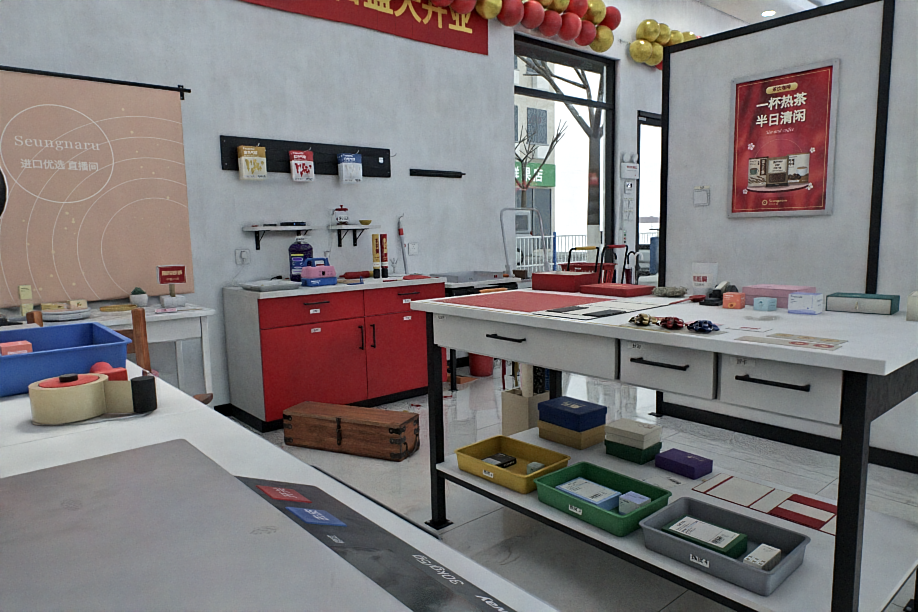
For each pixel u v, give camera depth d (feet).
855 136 9.204
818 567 5.171
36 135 9.977
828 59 9.371
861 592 4.810
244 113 12.347
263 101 12.576
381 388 12.895
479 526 7.724
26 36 9.974
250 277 12.705
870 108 9.026
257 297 11.039
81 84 10.317
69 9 10.318
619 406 12.743
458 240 16.255
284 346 11.408
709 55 10.740
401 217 15.017
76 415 2.829
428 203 15.514
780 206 10.077
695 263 7.056
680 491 6.703
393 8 14.338
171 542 0.984
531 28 16.600
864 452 4.077
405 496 8.641
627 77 20.412
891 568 5.134
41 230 10.133
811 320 5.377
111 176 10.710
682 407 11.779
